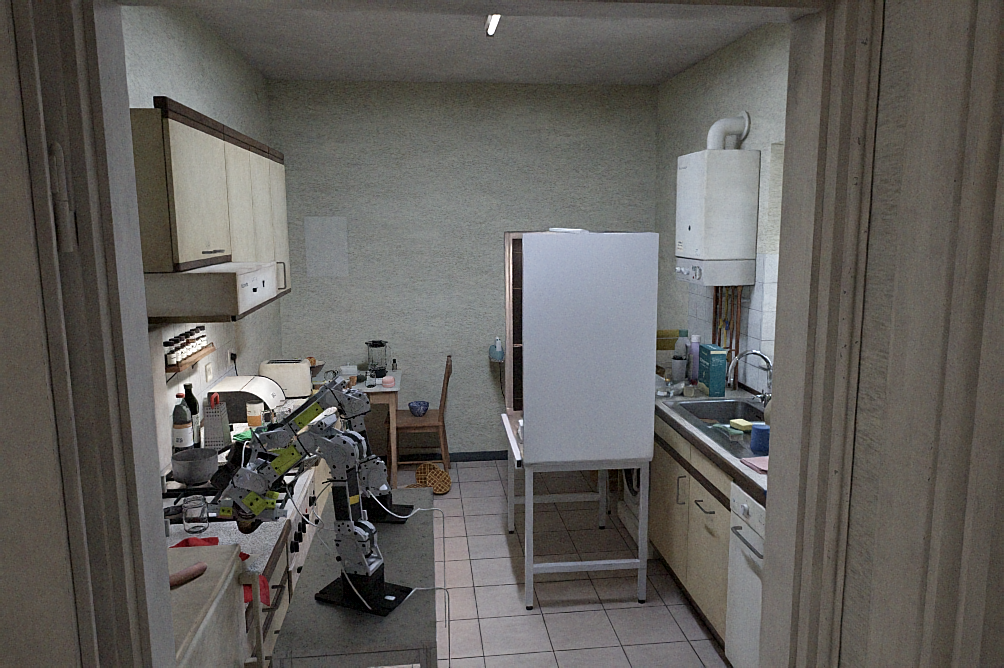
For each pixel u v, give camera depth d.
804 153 1.001
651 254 3.225
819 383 0.978
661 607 3.466
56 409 0.799
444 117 5.188
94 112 0.837
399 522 2.241
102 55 0.841
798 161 1.018
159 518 1.016
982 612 0.815
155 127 2.082
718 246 3.791
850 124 0.918
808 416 1.001
